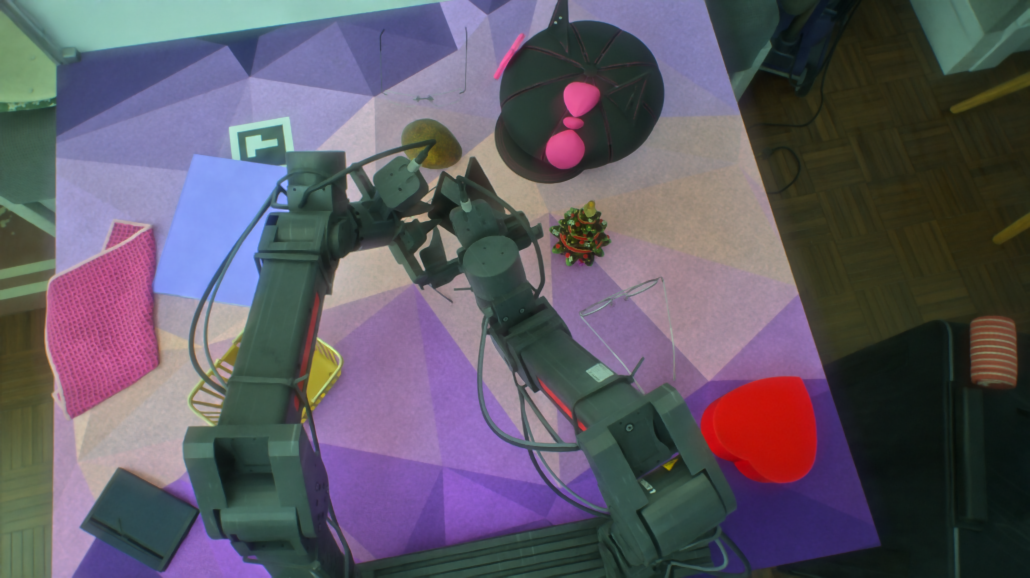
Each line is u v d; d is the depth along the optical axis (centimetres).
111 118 110.2
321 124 110.2
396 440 95.6
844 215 195.1
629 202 106.5
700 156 108.9
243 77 112.6
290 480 51.5
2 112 149.6
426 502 93.2
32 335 183.2
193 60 113.5
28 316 184.7
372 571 87.2
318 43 114.6
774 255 104.1
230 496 53.7
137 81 112.2
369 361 98.8
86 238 104.1
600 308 101.1
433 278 85.4
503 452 95.2
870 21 214.5
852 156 200.6
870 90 207.2
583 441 52.0
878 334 184.9
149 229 103.1
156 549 90.1
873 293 188.3
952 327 115.7
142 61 113.3
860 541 92.1
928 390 116.4
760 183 107.6
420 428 96.1
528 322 73.9
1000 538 105.2
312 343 60.7
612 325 100.7
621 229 105.2
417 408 96.9
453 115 110.8
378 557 91.1
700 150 109.3
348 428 96.0
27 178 154.1
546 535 89.2
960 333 115.0
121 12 107.2
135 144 108.8
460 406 97.0
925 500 112.3
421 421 96.4
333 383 96.9
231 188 105.6
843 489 94.1
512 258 72.5
